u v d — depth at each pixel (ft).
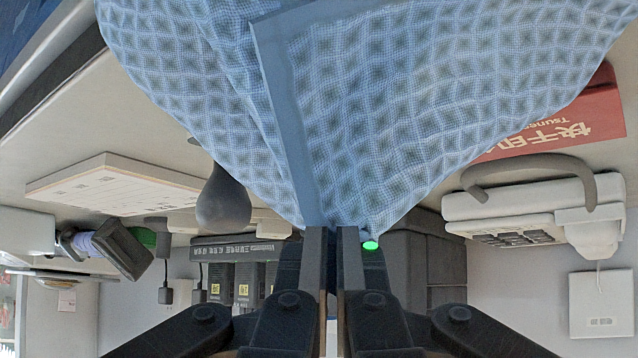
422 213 1.546
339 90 0.400
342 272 0.366
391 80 0.423
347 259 0.385
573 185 1.105
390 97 0.435
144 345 0.275
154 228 1.998
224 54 0.416
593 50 0.443
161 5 0.463
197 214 0.724
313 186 0.436
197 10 0.401
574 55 0.448
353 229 0.438
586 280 1.648
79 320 3.976
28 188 1.341
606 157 0.975
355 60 0.387
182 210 1.617
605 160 0.999
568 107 0.592
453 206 1.318
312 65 0.370
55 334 3.746
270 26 0.328
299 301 0.316
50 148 0.990
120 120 0.825
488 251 1.997
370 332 0.290
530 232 1.292
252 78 0.414
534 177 1.183
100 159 1.022
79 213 1.951
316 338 0.325
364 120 0.434
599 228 1.068
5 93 0.970
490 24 0.414
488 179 1.220
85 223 2.280
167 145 0.978
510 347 0.267
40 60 0.828
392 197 0.455
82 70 0.632
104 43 0.575
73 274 3.078
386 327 0.294
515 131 0.496
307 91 0.384
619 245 1.630
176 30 0.485
